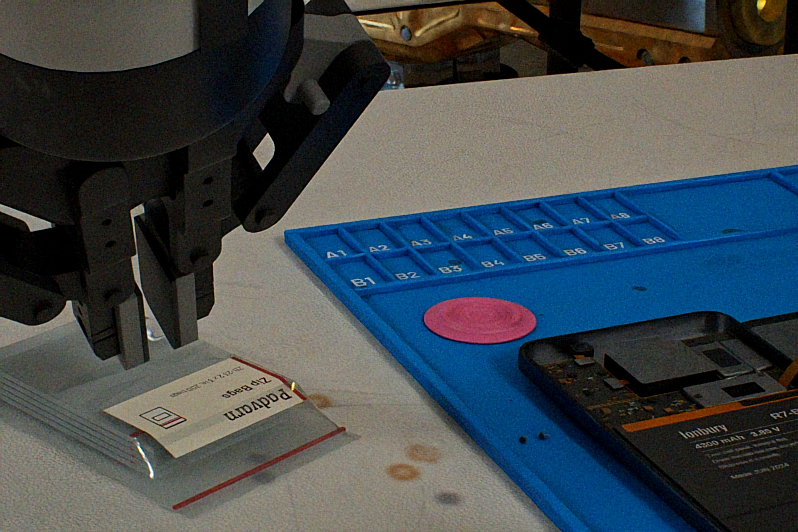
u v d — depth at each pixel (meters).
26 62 0.351
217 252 0.467
